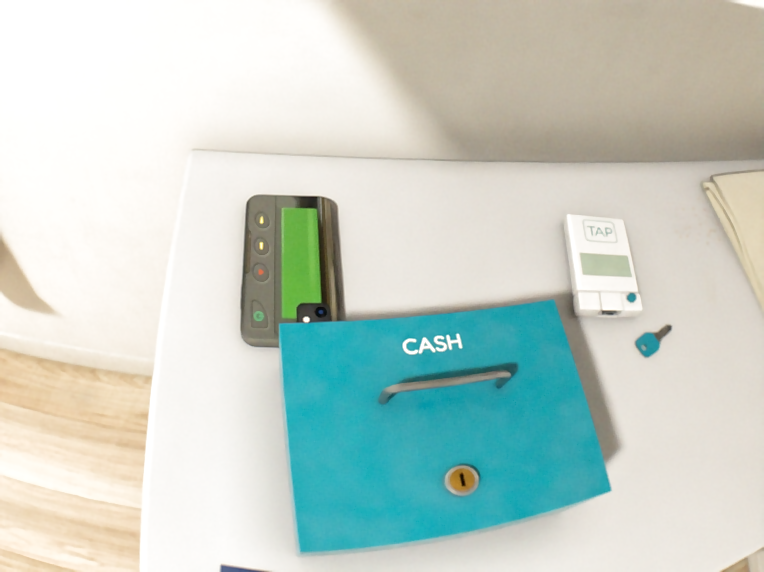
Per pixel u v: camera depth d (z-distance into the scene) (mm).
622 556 290
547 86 590
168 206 689
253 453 360
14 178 650
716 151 686
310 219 524
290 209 531
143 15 510
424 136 628
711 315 475
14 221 710
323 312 453
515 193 589
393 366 351
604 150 663
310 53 549
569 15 533
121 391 1017
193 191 546
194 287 466
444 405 330
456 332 374
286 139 621
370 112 601
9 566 626
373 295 482
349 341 363
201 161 577
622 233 536
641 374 427
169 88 567
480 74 575
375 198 567
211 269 483
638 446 371
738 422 376
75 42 523
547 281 506
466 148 644
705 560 269
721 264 526
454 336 372
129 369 1034
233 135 613
